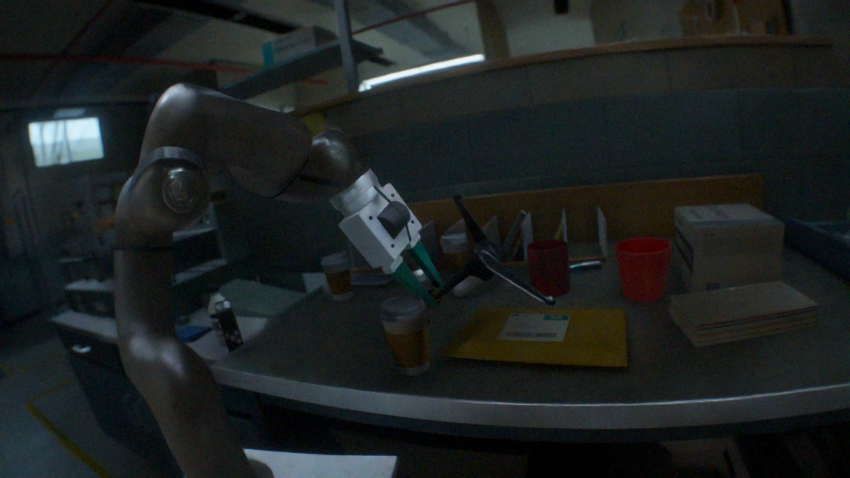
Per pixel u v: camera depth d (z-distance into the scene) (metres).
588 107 0.987
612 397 0.405
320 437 0.978
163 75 5.411
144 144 0.328
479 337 0.580
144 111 6.323
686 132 0.908
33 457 1.306
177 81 5.867
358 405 0.521
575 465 0.945
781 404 0.317
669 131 0.925
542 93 1.020
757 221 0.530
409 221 0.594
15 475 1.145
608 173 1.017
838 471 0.548
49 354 2.738
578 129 1.014
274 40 1.526
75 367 1.331
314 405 0.618
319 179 0.525
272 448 0.694
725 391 0.355
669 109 0.909
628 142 0.974
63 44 3.088
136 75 4.968
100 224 3.797
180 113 0.331
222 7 2.838
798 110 0.763
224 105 0.371
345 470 0.516
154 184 0.316
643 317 0.572
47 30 2.656
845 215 0.768
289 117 0.450
